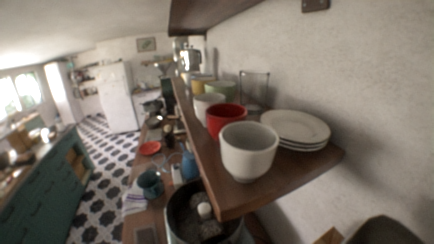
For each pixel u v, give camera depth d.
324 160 0.187
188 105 0.414
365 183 0.167
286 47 0.291
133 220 0.555
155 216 0.589
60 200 1.006
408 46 0.085
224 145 0.139
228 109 0.246
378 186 0.145
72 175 1.329
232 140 0.182
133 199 0.659
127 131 3.009
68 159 1.442
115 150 2.490
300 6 0.220
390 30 0.100
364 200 0.166
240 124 0.179
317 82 0.239
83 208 1.314
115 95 2.603
